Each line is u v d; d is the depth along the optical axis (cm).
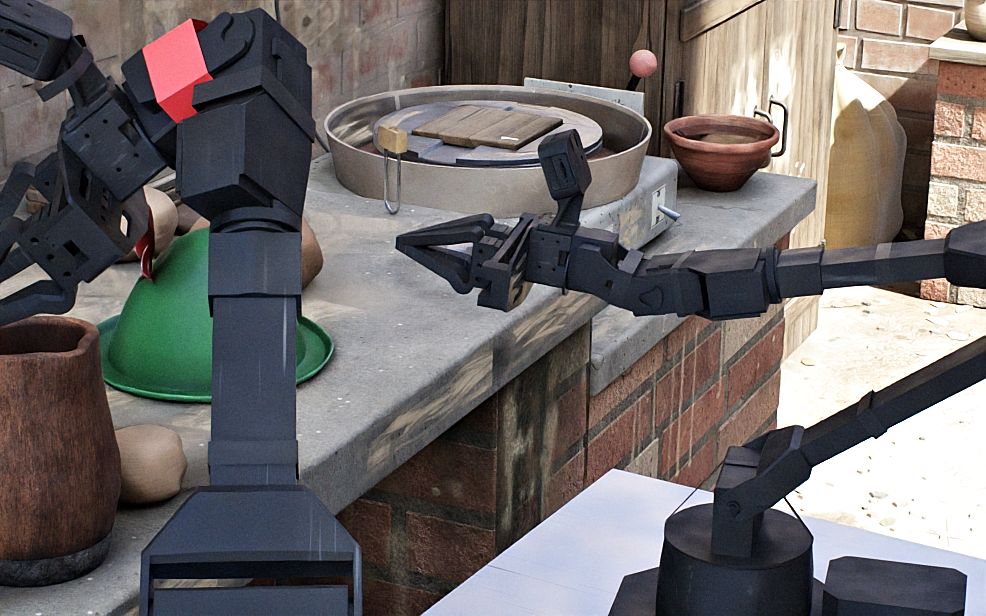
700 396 298.9
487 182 263.6
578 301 231.4
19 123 255.7
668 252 288.9
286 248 106.3
